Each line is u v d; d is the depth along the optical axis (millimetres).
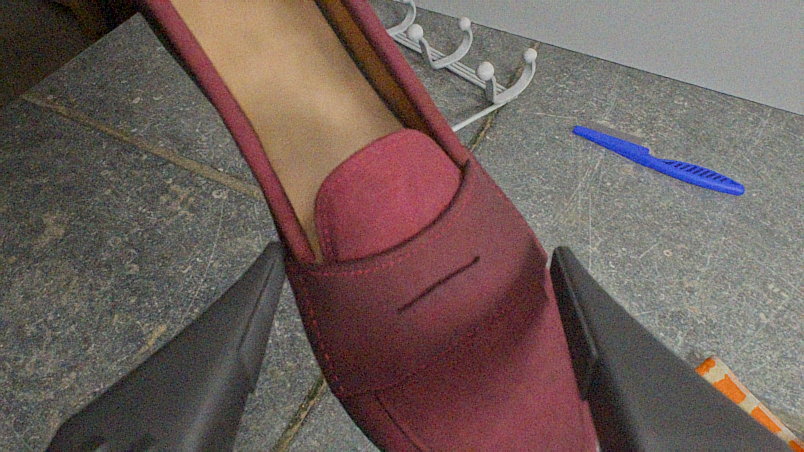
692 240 561
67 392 470
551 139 650
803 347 491
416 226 149
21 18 2113
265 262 165
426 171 150
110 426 115
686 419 115
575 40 739
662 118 670
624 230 569
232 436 130
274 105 192
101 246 561
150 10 154
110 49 759
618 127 661
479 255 158
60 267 546
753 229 569
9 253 556
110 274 540
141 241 564
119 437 113
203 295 526
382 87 199
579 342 143
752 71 663
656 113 676
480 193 164
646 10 670
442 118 170
